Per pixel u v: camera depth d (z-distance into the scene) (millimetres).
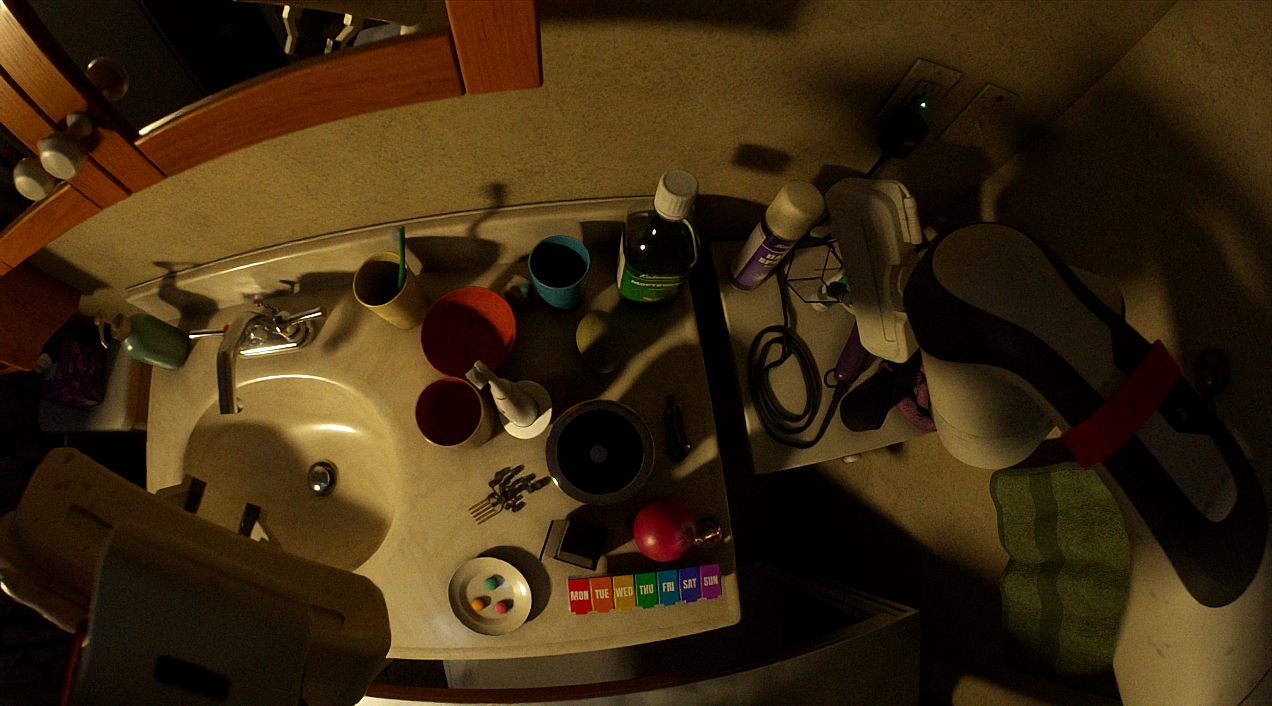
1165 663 52
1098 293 183
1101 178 313
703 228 628
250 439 579
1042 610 362
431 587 463
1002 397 186
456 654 440
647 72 337
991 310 165
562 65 318
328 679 133
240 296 524
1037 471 406
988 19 242
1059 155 369
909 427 598
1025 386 153
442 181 439
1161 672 52
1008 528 449
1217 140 127
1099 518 301
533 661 919
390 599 451
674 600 464
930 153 461
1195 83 127
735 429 679
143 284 427
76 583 61
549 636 461
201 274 447
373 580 456
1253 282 120
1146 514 82
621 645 464
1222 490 53
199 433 489
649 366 566
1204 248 183
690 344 579
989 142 426
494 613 459
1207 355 191
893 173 510
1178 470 73
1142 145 236
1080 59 246
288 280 521
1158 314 263
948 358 195
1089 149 318
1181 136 176
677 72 340
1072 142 341
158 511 123
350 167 379
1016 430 198
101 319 325
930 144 443
